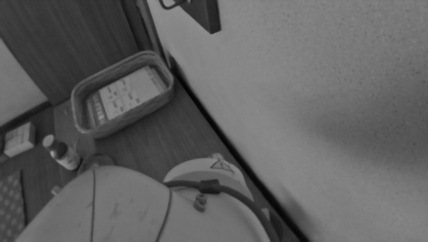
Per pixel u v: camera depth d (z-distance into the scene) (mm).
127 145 602
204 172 150
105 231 61
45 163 1519
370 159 171
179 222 82
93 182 81
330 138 211
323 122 211
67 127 659
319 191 278
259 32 242
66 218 59
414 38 103
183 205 94
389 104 135
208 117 702
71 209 63
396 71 122
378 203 179
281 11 195
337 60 163
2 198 1268
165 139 608
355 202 213
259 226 114
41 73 1717
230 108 457
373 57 133
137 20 2043
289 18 190
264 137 367
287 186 376
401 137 134
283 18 197
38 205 1265
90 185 78
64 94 1951
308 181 294
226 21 298
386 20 115
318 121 218
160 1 305
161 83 741
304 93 219
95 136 609
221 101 491
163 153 578
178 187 135
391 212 166
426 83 106
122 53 2087
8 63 1546
